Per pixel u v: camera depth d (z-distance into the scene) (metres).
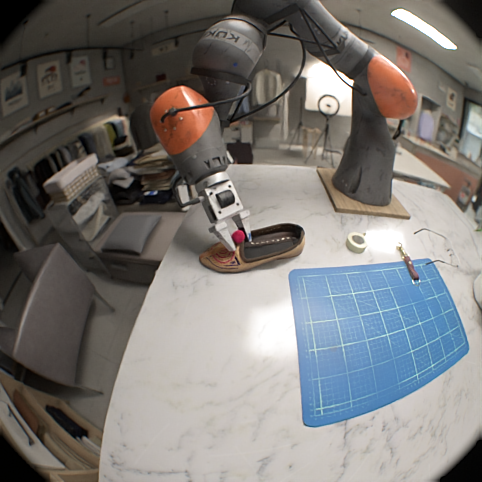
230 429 0.182
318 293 0.343
